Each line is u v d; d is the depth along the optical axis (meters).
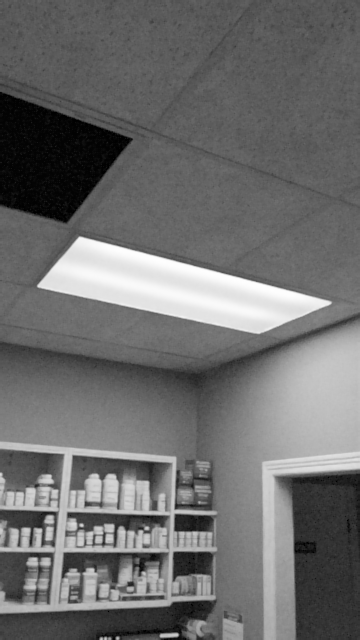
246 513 3.151
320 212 1.803
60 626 3.077
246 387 3.372
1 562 3.012
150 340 3.192
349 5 1.080
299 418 2.909
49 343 3.311
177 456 3.673
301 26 1.130
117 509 3.277
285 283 2.360
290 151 1.514
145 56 1.218
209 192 1.718
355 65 1.221
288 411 2.995
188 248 2.083
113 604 2.947
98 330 3.046
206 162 1.574
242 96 1.323
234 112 1.376
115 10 1.109
